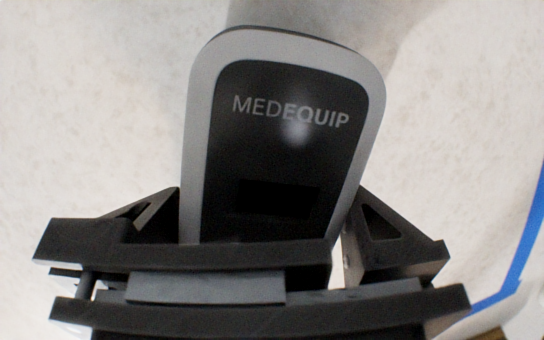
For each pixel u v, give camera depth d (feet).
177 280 0.221
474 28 0.435
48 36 0.378
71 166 0.482
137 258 0.228
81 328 0.188
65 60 0.400
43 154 0.465
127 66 0.418
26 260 0.578
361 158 0.320
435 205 0.605
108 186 0.507
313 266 0.221
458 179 0.580
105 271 0.230
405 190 0.575
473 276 0.766
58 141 0.458
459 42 0.445
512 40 0.447
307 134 0.296
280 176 0.314
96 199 0.517
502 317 0.982
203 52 0.262
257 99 0.275
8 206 0.506
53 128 0.446
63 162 0.476
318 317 0.186
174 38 0.409
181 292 0.213
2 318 0.699
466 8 0.418
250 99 0.274
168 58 0.421
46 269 0.594
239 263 0.222
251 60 0.258
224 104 0.274
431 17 0.424
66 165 0.480
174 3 0.386
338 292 0.223
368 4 0.410
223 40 0.258
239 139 0.291
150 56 0.416
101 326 0.182
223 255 0.228
